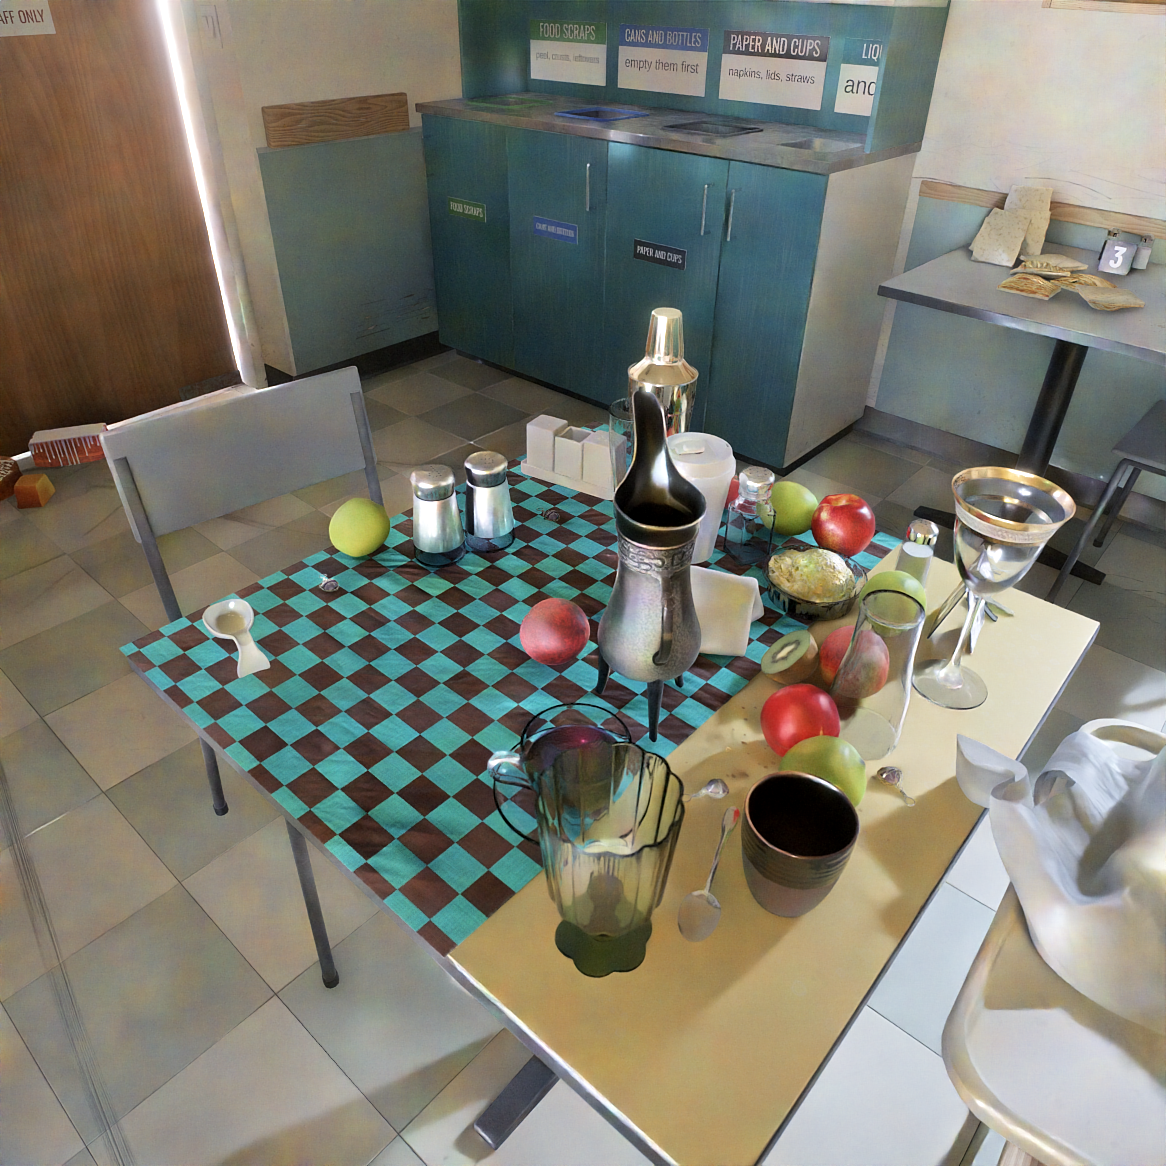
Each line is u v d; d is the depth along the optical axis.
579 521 1.107
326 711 0.817
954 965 1.409
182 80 2.726
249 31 2.556
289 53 2.672
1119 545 2.481
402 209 3.208
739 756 0.781
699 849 0.697
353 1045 1.289
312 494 2.645
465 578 1.000
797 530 1.057
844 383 2.803
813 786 0.644
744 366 2.616
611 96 3.130
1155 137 2.150
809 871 0.586
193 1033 1.297
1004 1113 0.521
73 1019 1.308
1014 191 2.201
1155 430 2.048
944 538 2.496
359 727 0.801
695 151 2.398
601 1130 1.198
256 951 1.411
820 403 2.721
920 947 1.436
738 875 0.677
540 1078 1.222
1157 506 2.521
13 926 1.434
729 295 2.544
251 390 3.288
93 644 2.044
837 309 2.549
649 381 1.084
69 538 2.422
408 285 3.367
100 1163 1.146
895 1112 1.221
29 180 2.526
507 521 1.030
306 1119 1.201
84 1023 1.303
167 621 2.122
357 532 0.991
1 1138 1.166
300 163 2.838
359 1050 1.283
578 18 3.079
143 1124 1.189
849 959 0.620
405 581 0.993
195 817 1.634
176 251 2.937
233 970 1.382
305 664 0.872
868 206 2.441
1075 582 2.324
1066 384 2.136
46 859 1.546
